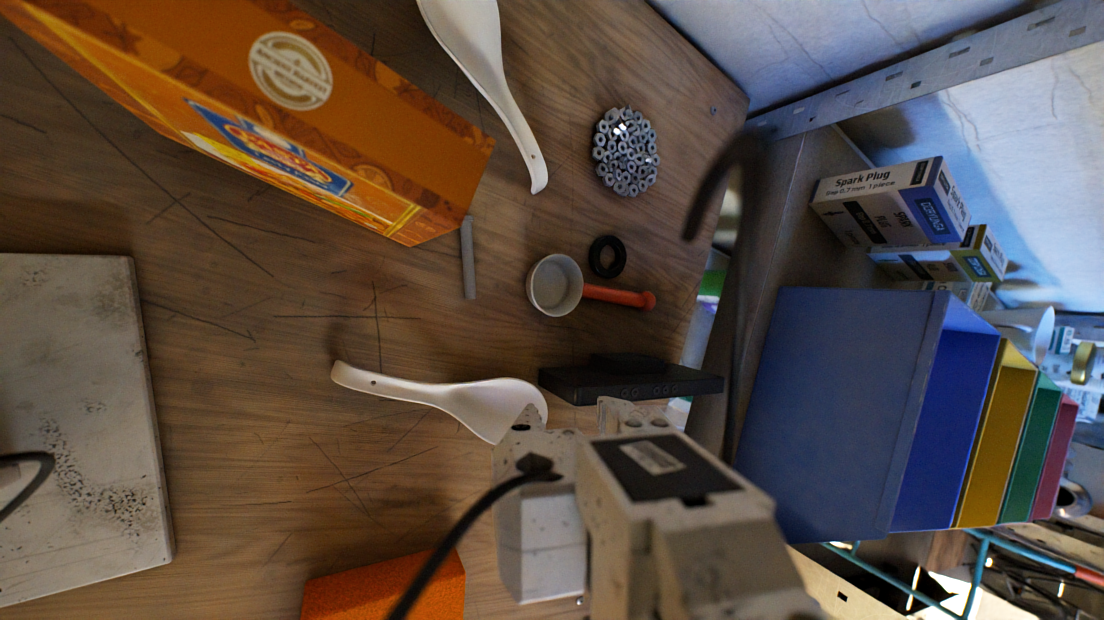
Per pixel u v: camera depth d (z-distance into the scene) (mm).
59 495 184
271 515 235
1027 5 259
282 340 226
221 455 219
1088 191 412
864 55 327
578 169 307
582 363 334
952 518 347
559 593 108
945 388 369
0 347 169
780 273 382
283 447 234
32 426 177
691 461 88
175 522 213
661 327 374
